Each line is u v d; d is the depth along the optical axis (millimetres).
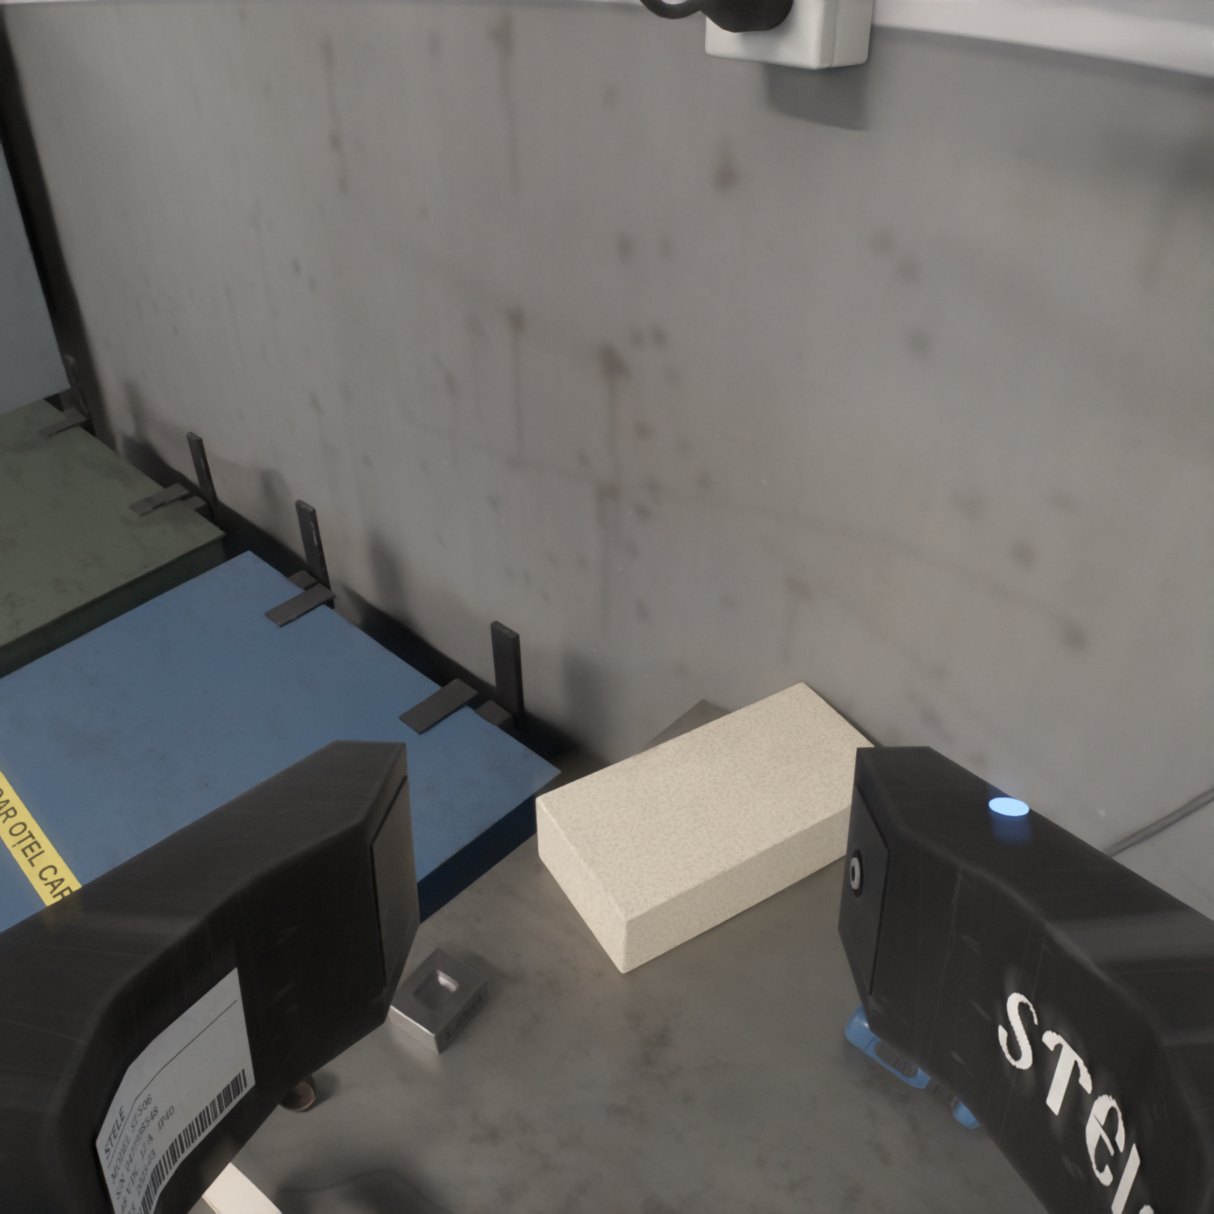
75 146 1219
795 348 610
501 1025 585
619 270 679
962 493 575
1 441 1305
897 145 496
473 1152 521
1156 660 531
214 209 1032
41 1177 51
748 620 759
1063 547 543
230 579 1030
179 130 1006
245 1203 411
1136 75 398
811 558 684
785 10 444
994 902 84
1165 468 478
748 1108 540
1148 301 445
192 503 1155
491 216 740
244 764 818
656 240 643
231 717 863
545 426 818
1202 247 414
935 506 593
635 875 598
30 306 1388
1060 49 415
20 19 1165
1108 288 456
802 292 586
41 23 1127
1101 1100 69
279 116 867
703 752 680
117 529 1112
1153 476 485
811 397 619
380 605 1194
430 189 773
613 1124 534
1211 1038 61
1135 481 493
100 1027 65
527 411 825
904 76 474
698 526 748
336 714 867
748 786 655
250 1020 85
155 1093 72
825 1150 518
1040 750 620
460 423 900
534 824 825
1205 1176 50
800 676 748
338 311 954
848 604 680
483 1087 553
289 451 1174
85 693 887
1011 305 497
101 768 811
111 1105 64
